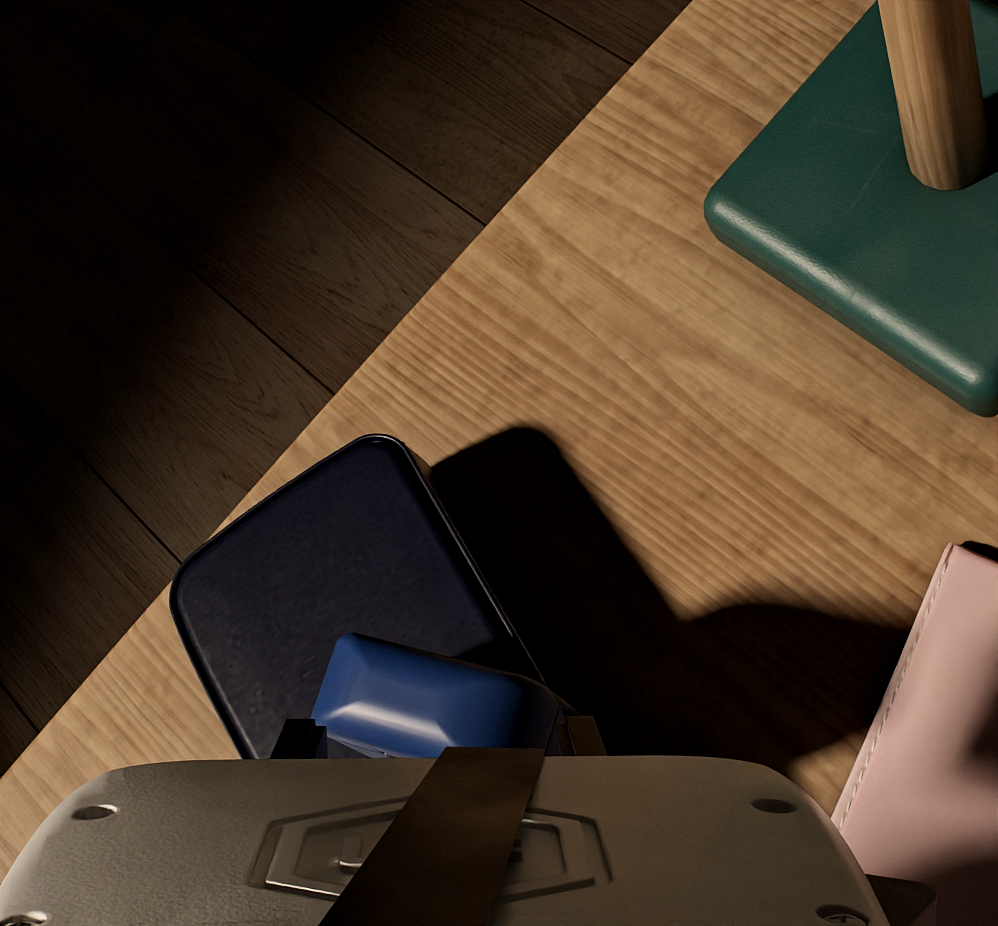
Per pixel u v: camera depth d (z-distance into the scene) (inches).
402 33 58.65
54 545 55.30
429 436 17.12
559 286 17.27
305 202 57.12
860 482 15.25
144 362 56.94
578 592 15.85
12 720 53.14
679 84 17.73
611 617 15.62
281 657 15.14
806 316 16.11
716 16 17.92
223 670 15.33
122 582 53.67
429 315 17.71
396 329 17.81
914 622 14.28
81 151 62.30
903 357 14.91
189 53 62.25
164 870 6.26
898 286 14.85
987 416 14.72
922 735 13.81
